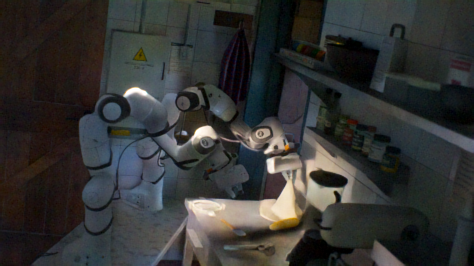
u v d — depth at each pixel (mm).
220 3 3905
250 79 4099
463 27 2028
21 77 3673
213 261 2600
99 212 2433
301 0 3997
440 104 1689
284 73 4117
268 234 2775
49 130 3755
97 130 2399
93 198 2363
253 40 4104
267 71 4110
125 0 3833
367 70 2217
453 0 2090
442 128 1589
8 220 3870
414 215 2013
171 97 3094
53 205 3890
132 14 3866
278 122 3056
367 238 1962
